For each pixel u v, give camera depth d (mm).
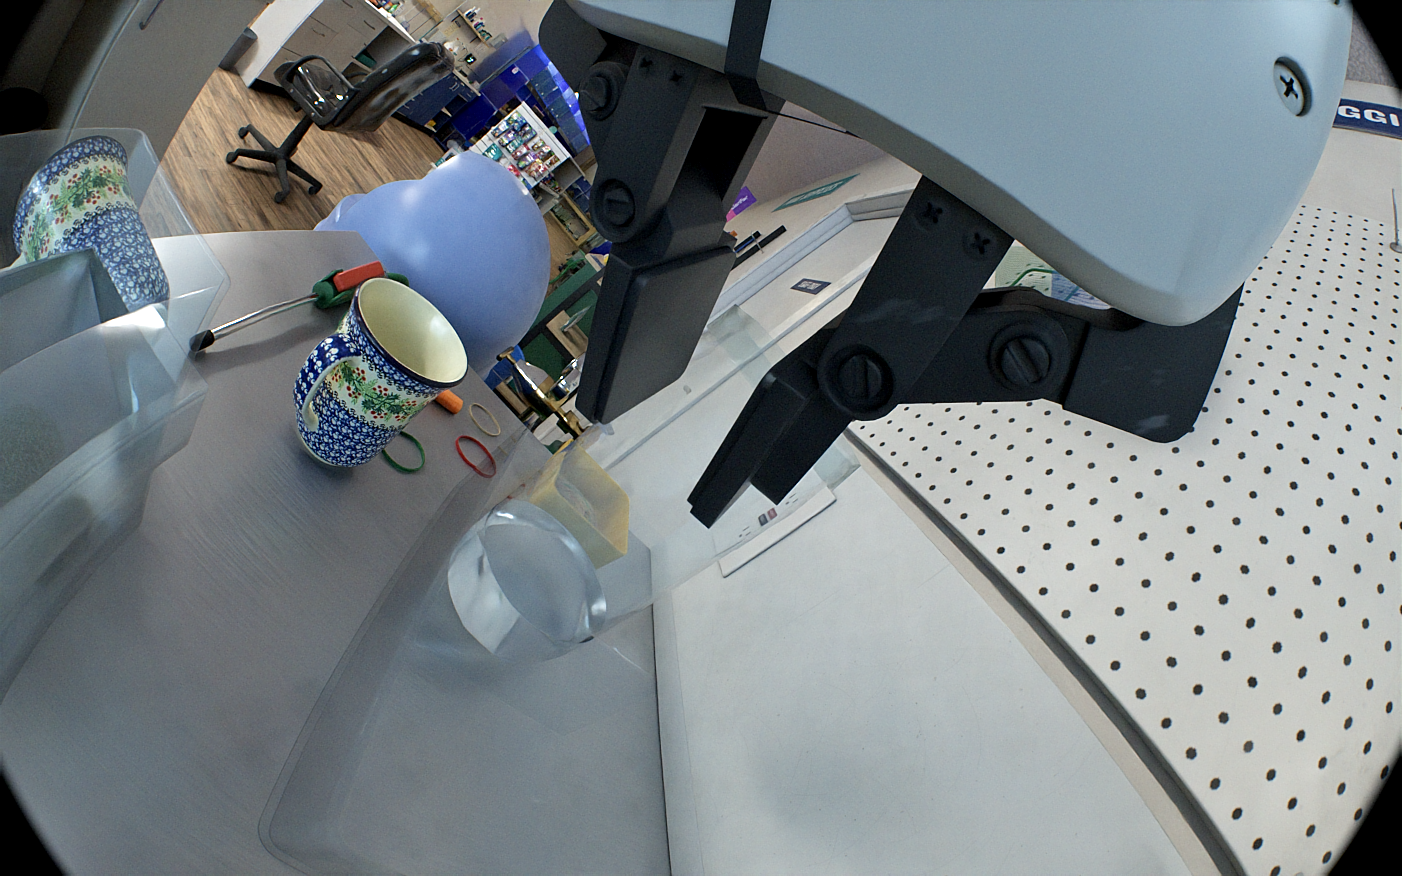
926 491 378
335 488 242
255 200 1281
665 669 426
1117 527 220
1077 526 246
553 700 291
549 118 6344
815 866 190
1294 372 140
